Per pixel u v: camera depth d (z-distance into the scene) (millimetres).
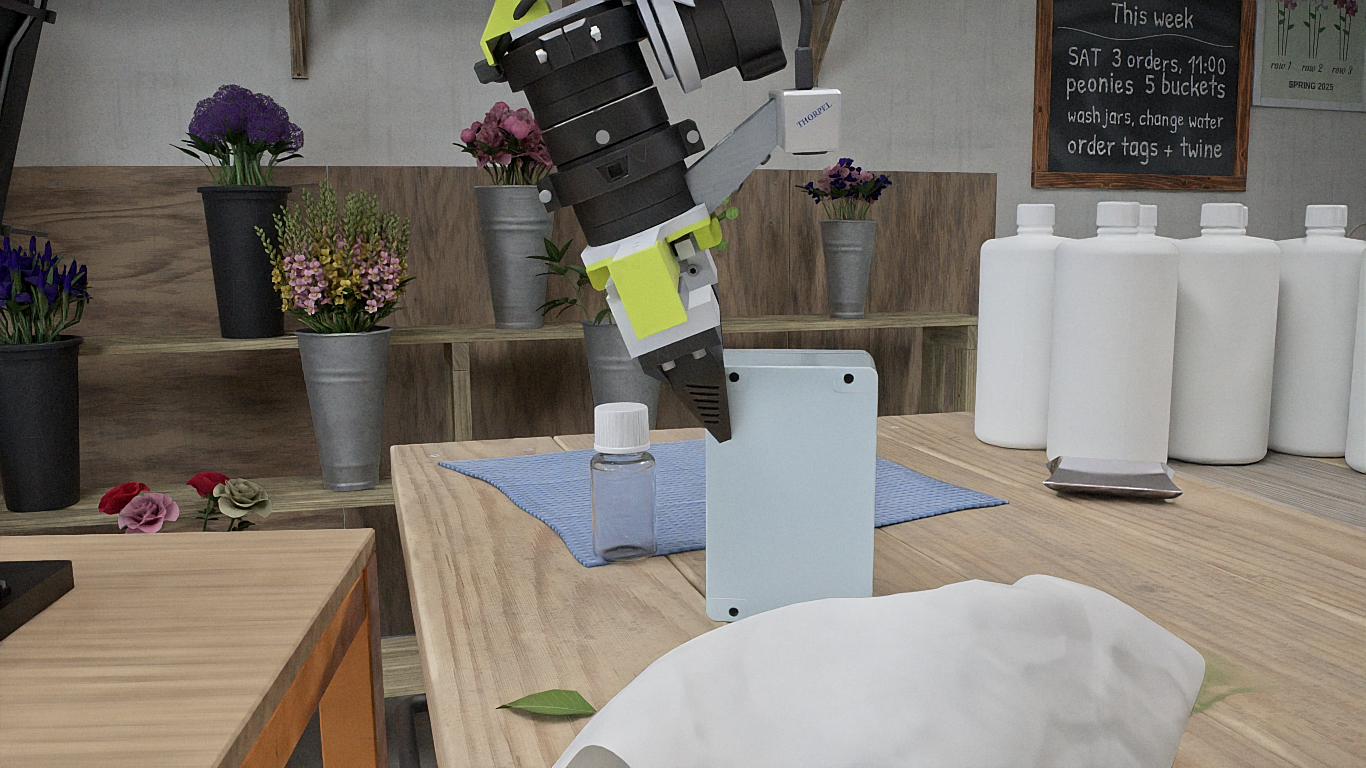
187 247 2607
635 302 429
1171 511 717
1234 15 3369
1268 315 835
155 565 647
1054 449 843
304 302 2142
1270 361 846
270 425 2720
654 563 615
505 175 2527
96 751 413
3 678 480
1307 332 866
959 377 2882
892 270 3152
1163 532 668
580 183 480
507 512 726
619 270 425
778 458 507
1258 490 771
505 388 2878
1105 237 817
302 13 2593
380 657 738
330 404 2208
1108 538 657
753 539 515
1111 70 3267
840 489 506
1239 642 489
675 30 462
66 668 492
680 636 505
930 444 944
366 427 2244
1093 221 3332
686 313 435
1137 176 3333
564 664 473
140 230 2571
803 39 474
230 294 2352
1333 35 3492
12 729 430
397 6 2673
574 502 745
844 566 512
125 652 512
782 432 505
